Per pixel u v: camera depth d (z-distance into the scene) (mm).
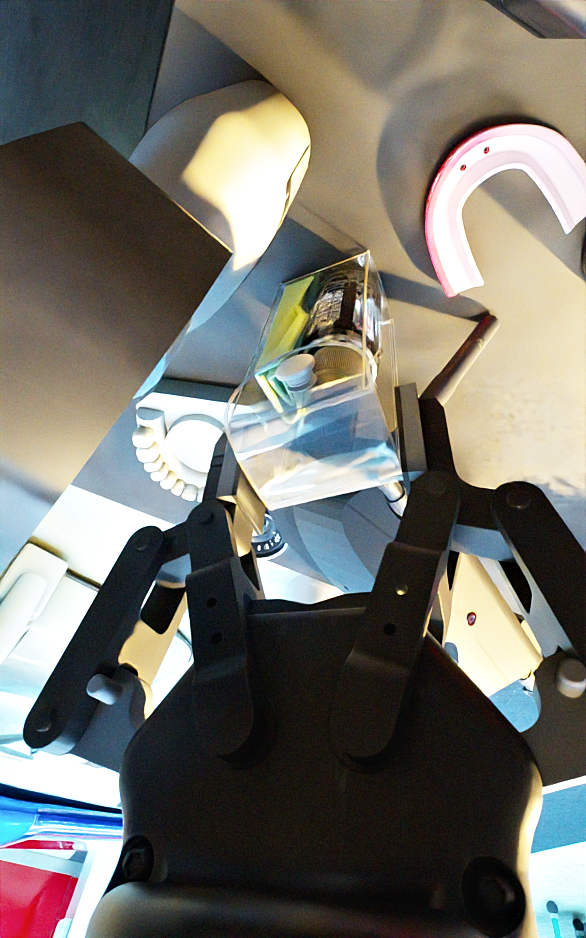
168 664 1513
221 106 125
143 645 135
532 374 247
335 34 172
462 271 213
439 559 106
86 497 1203
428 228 198
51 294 53
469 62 173
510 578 124
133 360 57
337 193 204
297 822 89
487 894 77
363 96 182
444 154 191
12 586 1213
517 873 78
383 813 86
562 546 105
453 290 216
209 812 94
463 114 182
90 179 59
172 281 60
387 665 94
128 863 94
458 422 270
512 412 262
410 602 102
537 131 173
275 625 114
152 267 58
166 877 86
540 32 153
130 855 94
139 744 106
